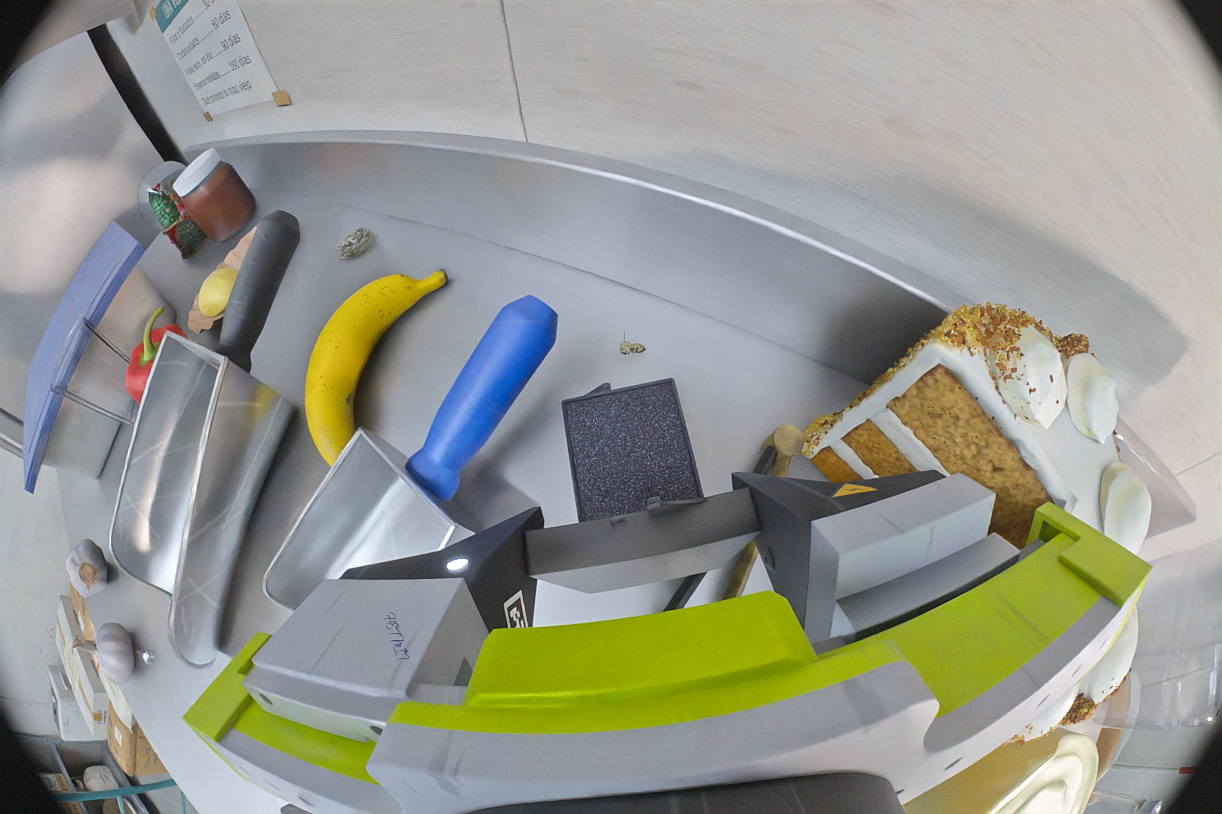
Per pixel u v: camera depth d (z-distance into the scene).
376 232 0.310
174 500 0.186
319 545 0.180
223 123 0.295
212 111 0.271
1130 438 0.118
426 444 0.178
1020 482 0.095
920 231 0.150
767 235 0.181
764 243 0.186
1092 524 0.071
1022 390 0.086
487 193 0.242
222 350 0.186
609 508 0.196
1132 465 0.121
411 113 0.222
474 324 0.261
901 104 0.108
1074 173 0.075
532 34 0.147
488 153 0.209
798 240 0.174
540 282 0.275
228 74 0.205
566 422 0.216
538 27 0.143
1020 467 0.094
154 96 0.258
